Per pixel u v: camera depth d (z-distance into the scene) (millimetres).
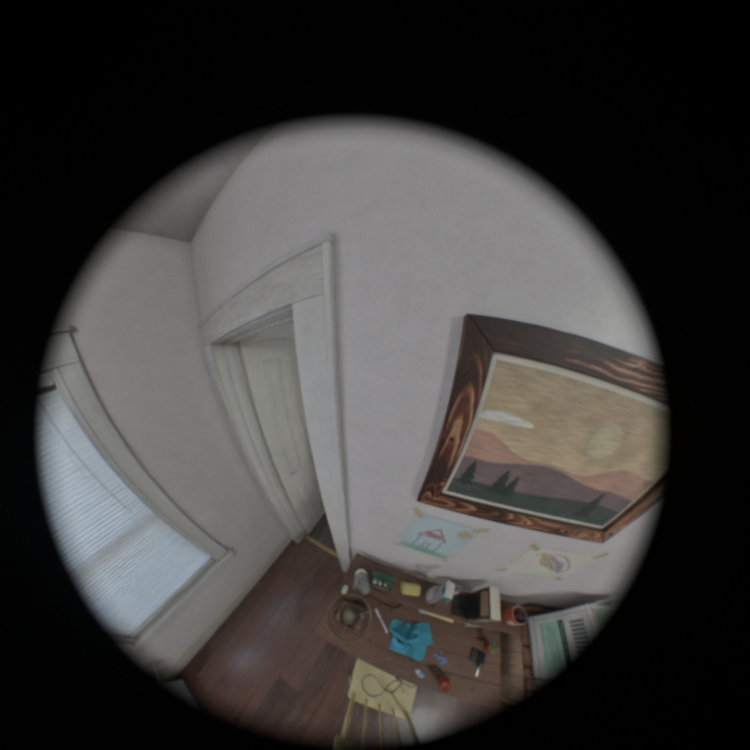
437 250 143
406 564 624
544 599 312
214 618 663
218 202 187
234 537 899
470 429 242
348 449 420
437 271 160
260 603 935
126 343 277
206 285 384
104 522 247
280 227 199
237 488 911
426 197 103
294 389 1058
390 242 162
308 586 1135
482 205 82
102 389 240
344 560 1001
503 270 118
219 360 586
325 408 371
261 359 762
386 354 263
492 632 374
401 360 256
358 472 446
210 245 284
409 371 259
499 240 99
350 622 374
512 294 128
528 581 320
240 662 495
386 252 173
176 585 491
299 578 1196
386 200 123
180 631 414
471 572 441
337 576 1236
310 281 235
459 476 292
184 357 499
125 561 291
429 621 503
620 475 102
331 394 338
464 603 453
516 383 173
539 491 209
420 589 544
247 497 995
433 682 261
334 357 299
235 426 753
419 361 243
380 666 351
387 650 411
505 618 333
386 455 370
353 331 268
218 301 394
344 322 266
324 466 485
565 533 189
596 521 144
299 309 276
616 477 107
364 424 359
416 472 352
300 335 306
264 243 231
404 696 290
